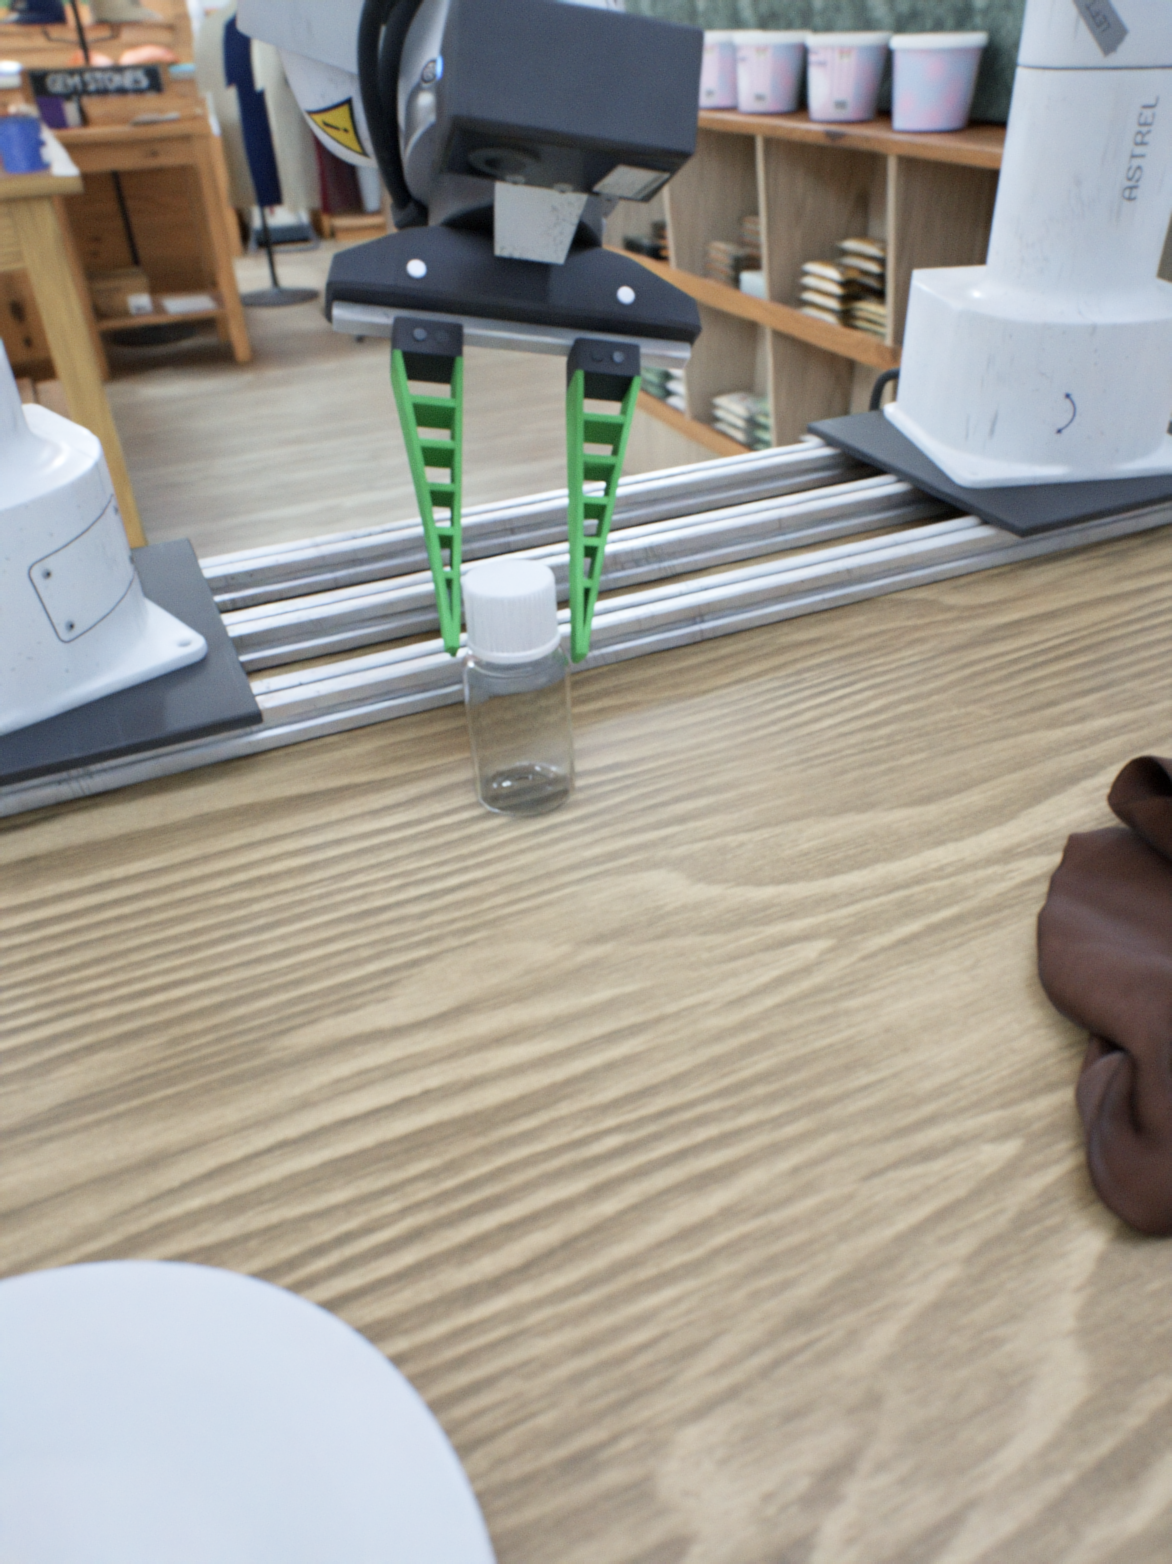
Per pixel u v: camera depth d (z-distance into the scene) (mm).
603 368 377
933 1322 236
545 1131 279
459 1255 252
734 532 545
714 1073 293
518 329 377
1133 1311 237
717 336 2326
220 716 397
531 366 4060
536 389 3818
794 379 2055
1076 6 476
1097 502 536
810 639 487
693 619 483
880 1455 215
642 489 587
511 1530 207
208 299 4267
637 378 379
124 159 3762
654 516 598
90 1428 215
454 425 364
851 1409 222
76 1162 276
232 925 346
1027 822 376
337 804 397
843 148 1869
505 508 572
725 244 2136
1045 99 502
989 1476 212
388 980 324
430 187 381
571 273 375
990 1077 289
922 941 331
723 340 2337
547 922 343
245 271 5708
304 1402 212
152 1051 305
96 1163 275
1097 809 381
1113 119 491
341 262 358
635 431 3002
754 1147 273
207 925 346
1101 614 498
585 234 374
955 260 1666
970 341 552
